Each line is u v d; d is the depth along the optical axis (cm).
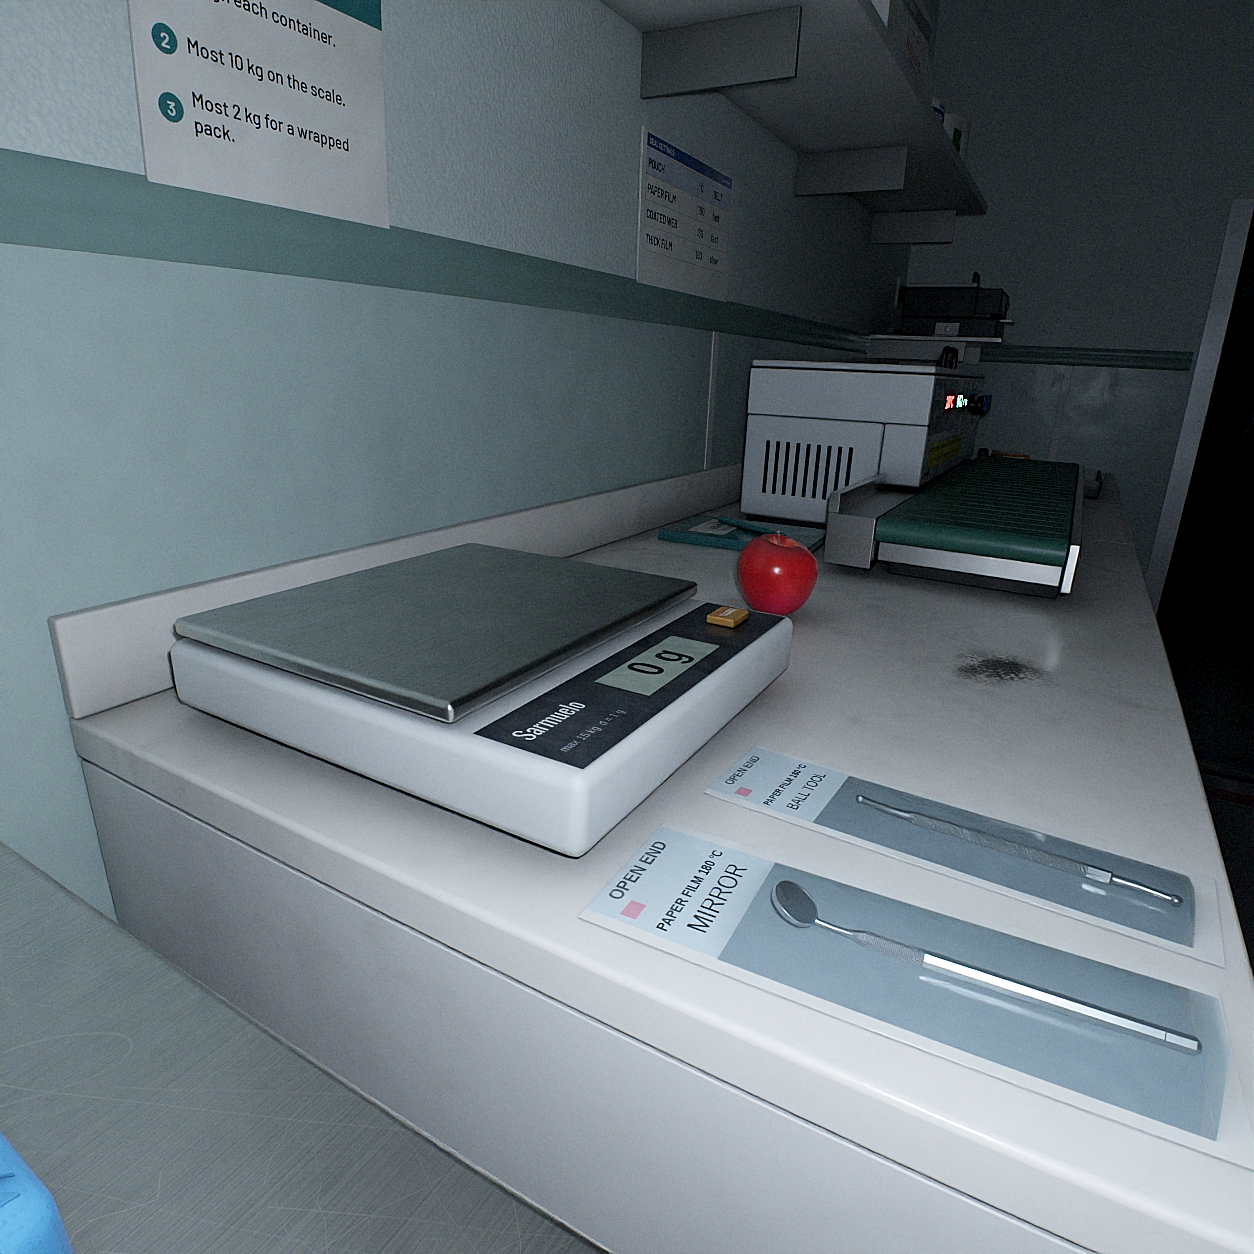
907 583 91.4
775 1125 28.7
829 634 72.4
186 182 50.3
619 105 91.2
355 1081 44.0
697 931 33.3
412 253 67.9
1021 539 82.5
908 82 103.7
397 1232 19.3
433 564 64.1
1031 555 82.0
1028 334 222.7
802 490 118.9
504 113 75.1
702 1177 31.5
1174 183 196.3
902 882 37.1
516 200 79.2
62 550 48.8
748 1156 29.9
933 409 108.7
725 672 48.3
